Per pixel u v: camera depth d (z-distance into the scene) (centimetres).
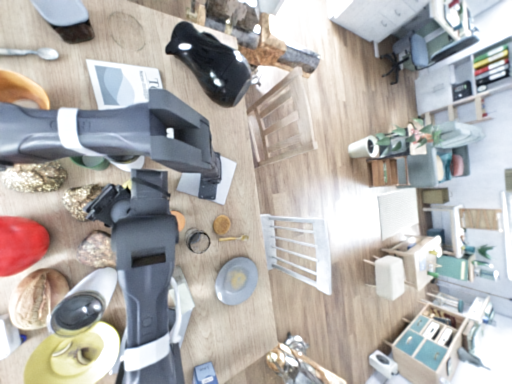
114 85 54.1
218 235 69.6
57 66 48.6
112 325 52.7
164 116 22.5
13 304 38.8
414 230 337.1
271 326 80.6
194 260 64.9
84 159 48.5
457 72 322.9
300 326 188.4
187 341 62.8
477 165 321.3
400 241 307.4
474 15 300.8
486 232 322.9
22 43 45.6
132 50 57.4
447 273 255.7
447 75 315.8
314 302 199.7
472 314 294.6
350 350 229.2
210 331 66.9
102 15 53.8
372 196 267.1
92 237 47.6
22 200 44.7
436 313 310.6
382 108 290.5
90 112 20.3
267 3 162.6
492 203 312.7
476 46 304.5
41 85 47.0
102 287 39.9
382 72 294.3
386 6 214.5
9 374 42.8
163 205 27.2
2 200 43.1
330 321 212.0
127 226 21.2
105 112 20.5
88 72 51.8
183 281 49.5
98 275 44.1
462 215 329.2
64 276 48.0
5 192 43.4
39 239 40.4
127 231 20.8
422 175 242.5
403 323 303.6
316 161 208.5
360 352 239.8
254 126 167.7
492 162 306.7
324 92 219.6
